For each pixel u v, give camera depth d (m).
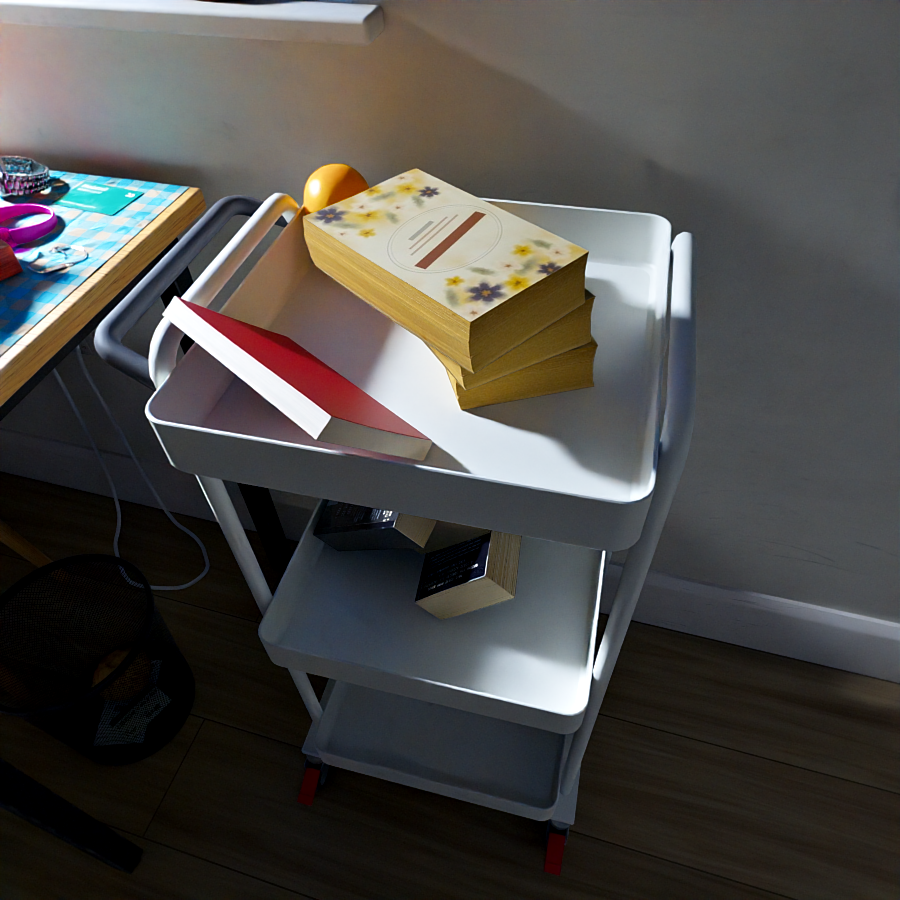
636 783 1.016
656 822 0.980
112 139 0.795
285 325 0.600
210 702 1.122
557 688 0.699
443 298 0.413
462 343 0.411
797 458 0.850
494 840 0.972
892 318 0.684
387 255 0.450
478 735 0.984
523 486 0.403
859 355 0.724
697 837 0.966
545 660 0.720
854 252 0.647
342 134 0.709
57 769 1.058
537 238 0.456
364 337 0.585
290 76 0.679
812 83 0.559
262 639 0.692
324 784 1.030
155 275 0.546
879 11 0.513
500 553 0.704
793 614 1.058
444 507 0.438
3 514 1.406
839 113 0.569
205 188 0.808
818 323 0.710
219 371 0.543
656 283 0.616
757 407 0.810
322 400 0.418
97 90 0.753
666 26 0.559
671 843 0.962
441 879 0.942
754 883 0.926
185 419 0.507
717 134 0.607
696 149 0.621
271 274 0.601
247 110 0.719
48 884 0.953
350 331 0.592
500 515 0.429
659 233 0.615
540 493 0.403
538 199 0.699
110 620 1.231
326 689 1.042
